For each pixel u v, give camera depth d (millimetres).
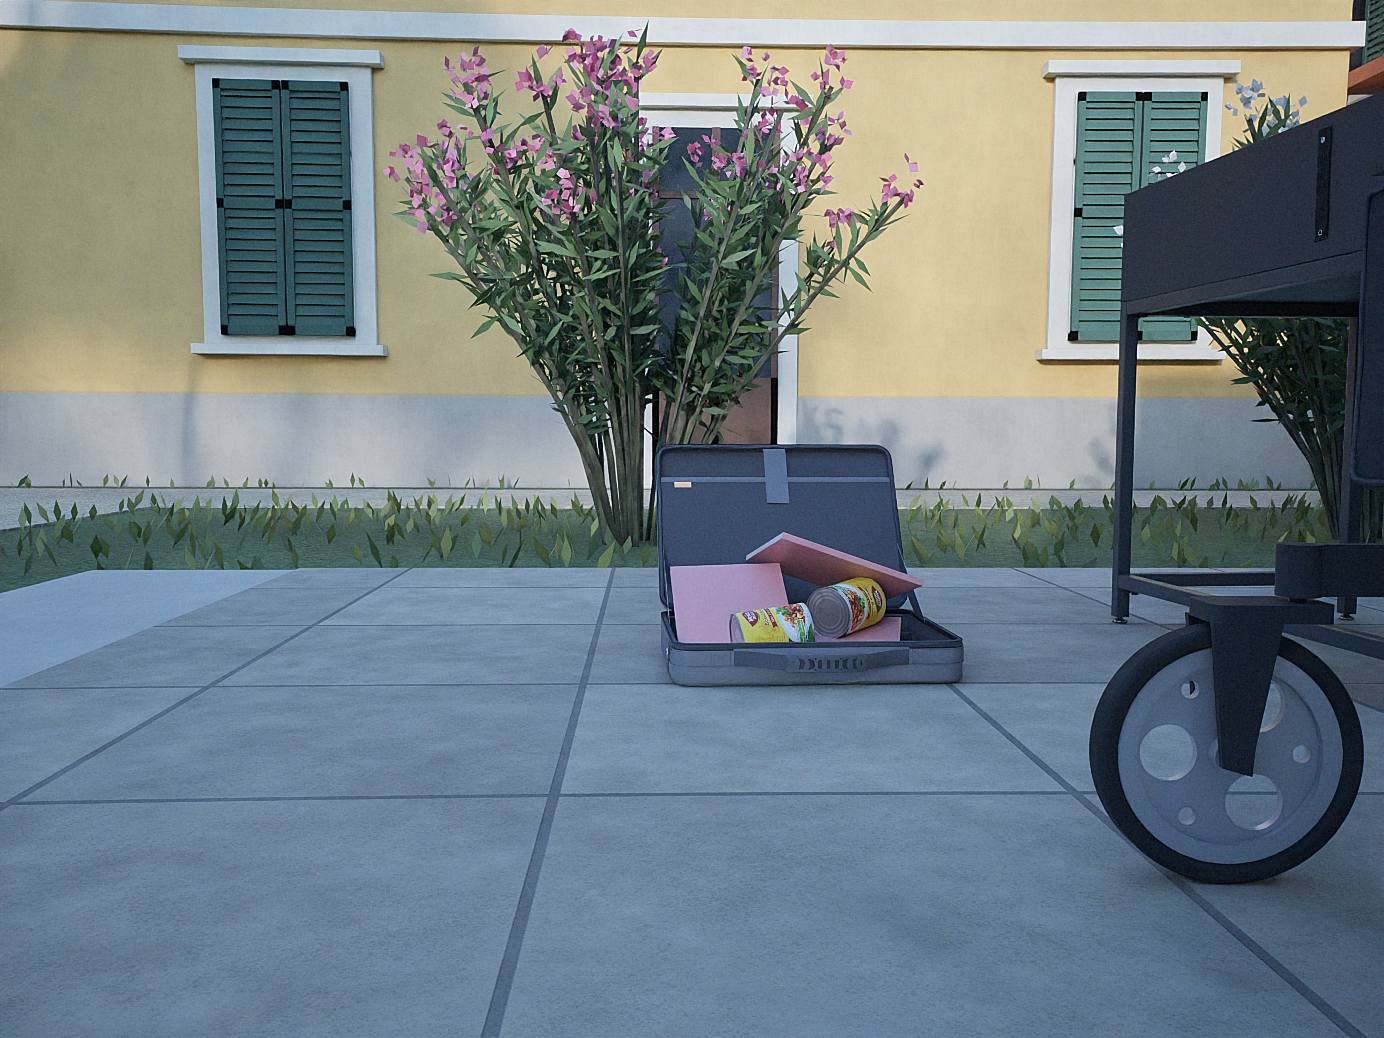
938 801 1140
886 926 855
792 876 948
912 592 1909
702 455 2063
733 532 1992
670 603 1945
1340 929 862
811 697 1574
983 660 1832
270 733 1385
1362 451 848
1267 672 915
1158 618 2250
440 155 5649
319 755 1293
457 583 2706
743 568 1861
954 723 1440
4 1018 728
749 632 1645
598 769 1240
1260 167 1756
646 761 1270
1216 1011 738
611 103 4113
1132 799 938
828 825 1069
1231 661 914
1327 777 937
